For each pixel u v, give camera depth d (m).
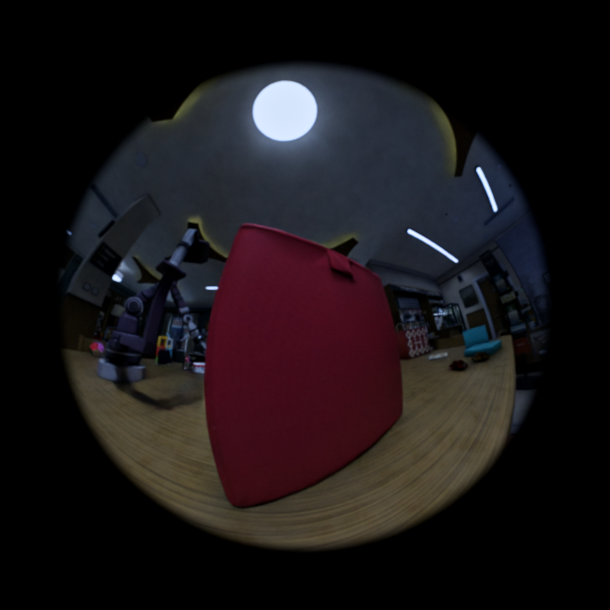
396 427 0.108
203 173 0.767
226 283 0.083
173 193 0.812
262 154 0.765
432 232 1.609
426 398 0.148
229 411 0.054
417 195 1.051
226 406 0.055
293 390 0.078
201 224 1.472
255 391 0.067
